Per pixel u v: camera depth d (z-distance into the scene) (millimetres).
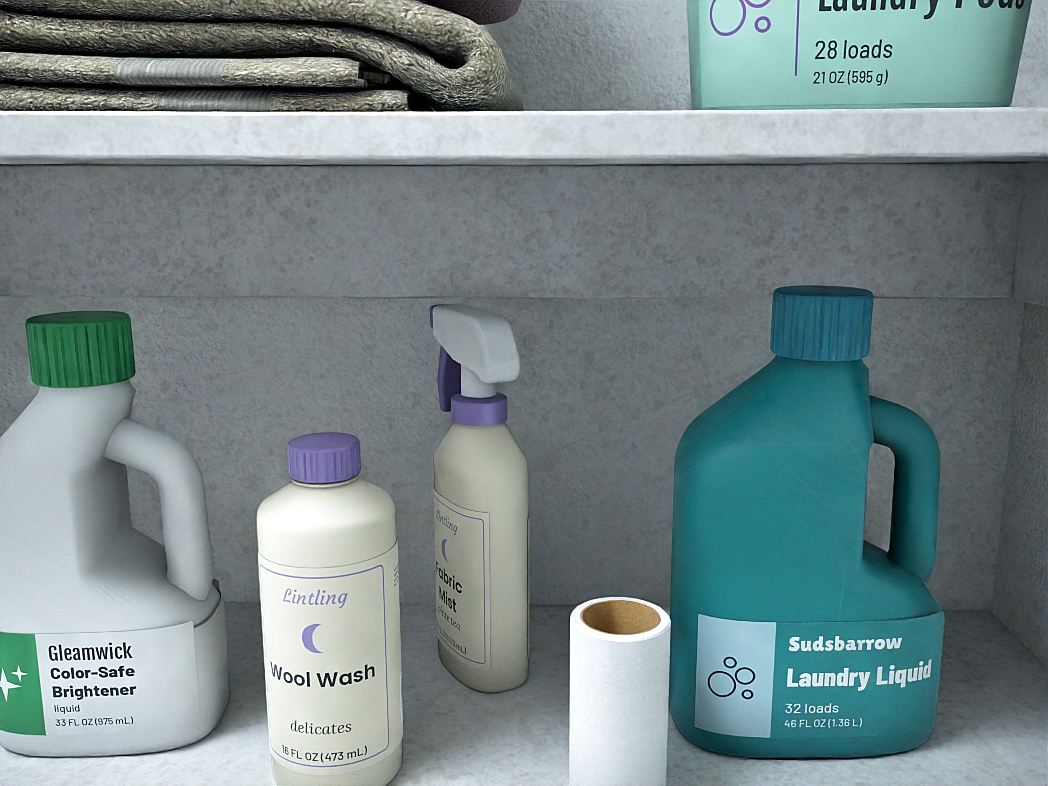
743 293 677
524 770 542
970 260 668
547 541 740
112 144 391
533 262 677
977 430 712
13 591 532
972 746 566
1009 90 461
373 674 504
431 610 739
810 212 664
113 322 529
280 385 719
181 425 728
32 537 525
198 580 564
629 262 675
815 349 517
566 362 710
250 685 633
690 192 664
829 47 455
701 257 673
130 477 738
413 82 429
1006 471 717
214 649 572
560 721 590
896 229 665
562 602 750
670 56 662
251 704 610
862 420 512
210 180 671
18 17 420
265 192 672
